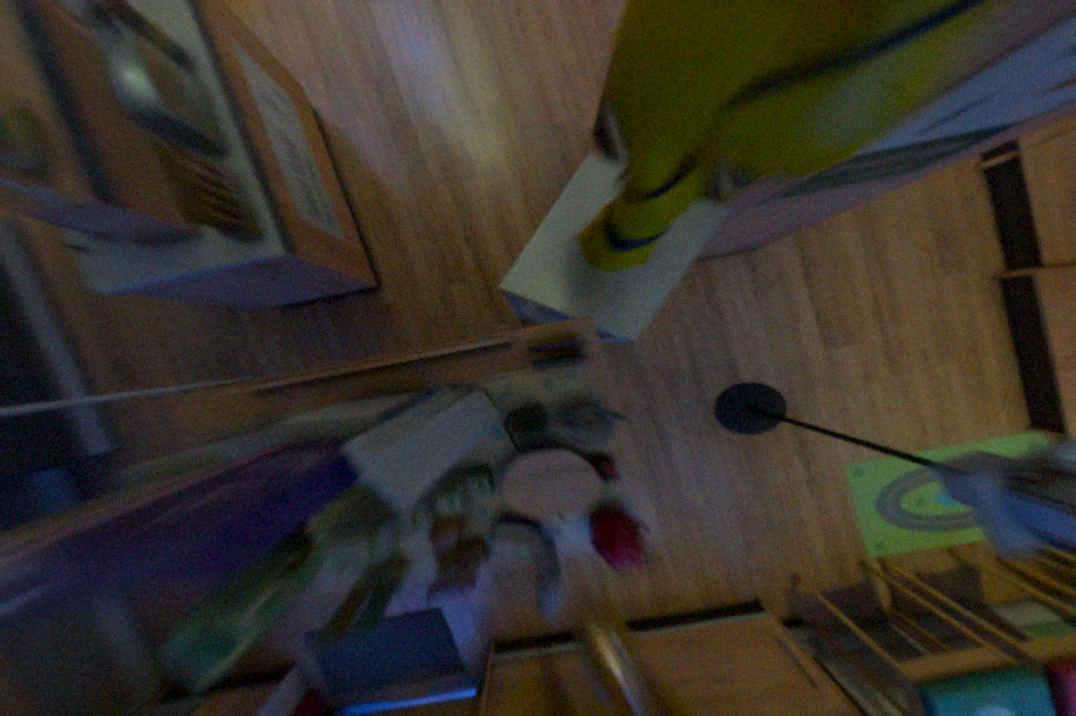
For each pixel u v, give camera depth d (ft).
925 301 3.950
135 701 4.293
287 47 3.837
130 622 4.468
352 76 3.851
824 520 4.214
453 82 3.836
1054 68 1.174
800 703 3.123
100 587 0.499
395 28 3.796
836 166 1.730
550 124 3.856
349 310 4.095
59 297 4.152
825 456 4.140
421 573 1.640
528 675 3.915
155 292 2.683
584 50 3.777
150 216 2.049
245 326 4.138
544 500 1.438
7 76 1.721
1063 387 3.621
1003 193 3.731
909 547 4.220
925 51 0.438
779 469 4.167
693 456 4.174
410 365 1.550
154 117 1.924
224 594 1.267
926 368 4.020
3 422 3.411
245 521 0.557
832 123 0.544
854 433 4.108
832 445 4.126
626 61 0.579
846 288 3.955
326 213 3.185
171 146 1.914
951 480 1.973
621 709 0.362
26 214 1.801
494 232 3.977
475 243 3.993
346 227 3.512
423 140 3.899
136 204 1.991
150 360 4.201
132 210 1.957
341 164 3.942
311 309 4.103
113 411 4.271
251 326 4.137
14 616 3.649
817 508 4.202
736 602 4.336
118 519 0.576
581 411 1.348
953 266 3.908
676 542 4.279
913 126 1.426
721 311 4.007
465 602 4.411
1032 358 3.862
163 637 4.545
